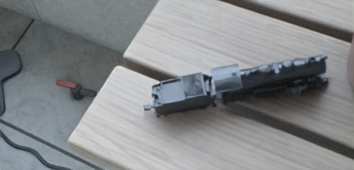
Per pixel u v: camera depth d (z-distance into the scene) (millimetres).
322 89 384
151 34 435
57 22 1364
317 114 379
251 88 381
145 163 398
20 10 1420
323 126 375
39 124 1310
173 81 393
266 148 380
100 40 1321
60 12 1312
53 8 1314
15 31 1426
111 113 419
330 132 372
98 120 420
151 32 435
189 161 390
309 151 372
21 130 1318
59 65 1356
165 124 405
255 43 409
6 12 1455
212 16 426
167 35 431
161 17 438
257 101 393
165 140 400
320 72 370
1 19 1451
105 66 1322
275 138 380
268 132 383
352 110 374
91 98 1300
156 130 405
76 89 1276
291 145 376
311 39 399
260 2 421
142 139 405
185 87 386
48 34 1397
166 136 401
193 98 384
